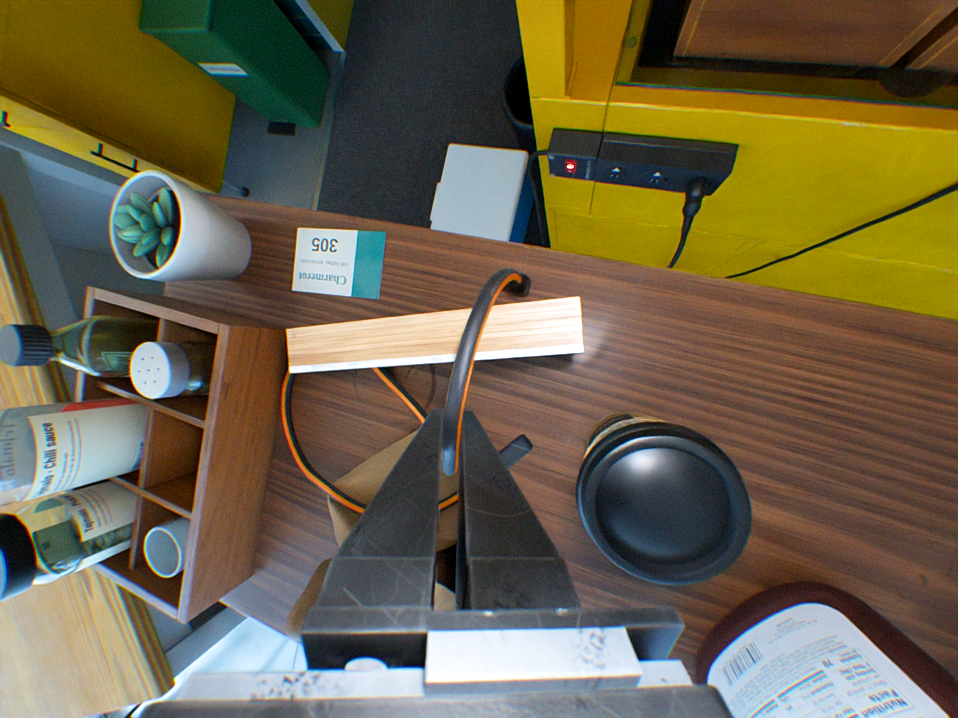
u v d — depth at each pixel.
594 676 0.062
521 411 0.254
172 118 1.218
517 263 0.250
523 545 0.094
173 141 1.239
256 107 1.403
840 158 0.353
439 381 0.269
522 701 0.058
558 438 0.248
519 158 1.018
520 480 0.256
